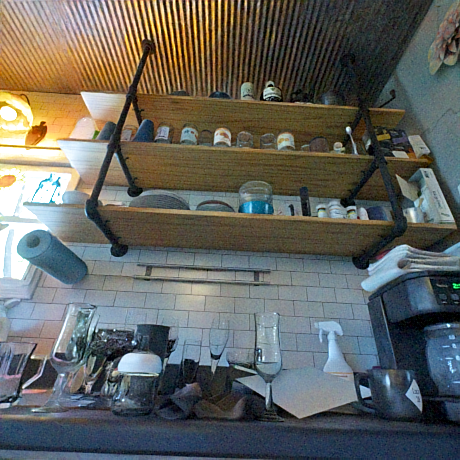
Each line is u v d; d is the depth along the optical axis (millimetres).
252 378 682
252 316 1084
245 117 1366
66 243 1212
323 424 437
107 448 371
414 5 1254
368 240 1082
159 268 1170
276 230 1040
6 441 371
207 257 1205
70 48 1487
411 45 1367
